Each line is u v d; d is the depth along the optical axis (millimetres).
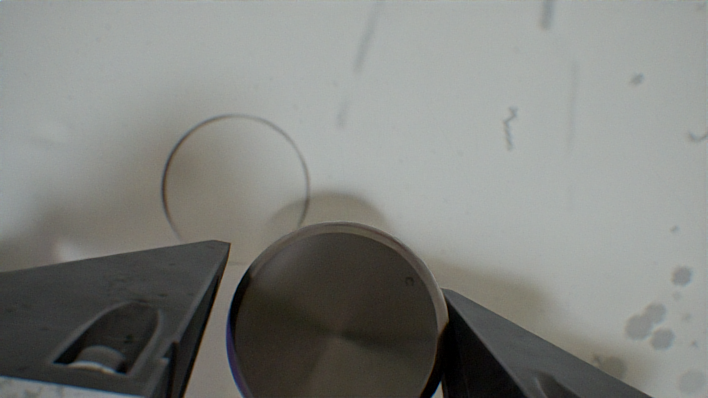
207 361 168
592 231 160
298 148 167
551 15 162
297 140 167
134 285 75
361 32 166
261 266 99
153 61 170
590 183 161
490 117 163
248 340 97
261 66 168
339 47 166
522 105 162
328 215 166
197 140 169
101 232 171
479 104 163
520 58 162
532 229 162
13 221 173
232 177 168
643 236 159
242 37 168
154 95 170
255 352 97
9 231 173
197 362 168
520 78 162
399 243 101
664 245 159
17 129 173
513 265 162
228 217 168
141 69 171
